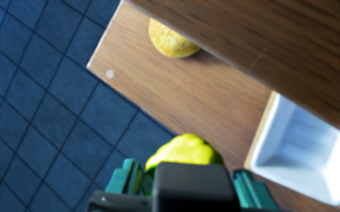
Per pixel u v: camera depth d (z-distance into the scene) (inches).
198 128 16.83
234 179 8.83
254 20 3.55
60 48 59.91
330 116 3.19
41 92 62.85
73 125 59.18
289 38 3.37
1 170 70.06
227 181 5.24
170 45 16.11
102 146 56.10
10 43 66.64
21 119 66.05
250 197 7.18
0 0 67.61
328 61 3.19
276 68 3.45
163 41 16.29
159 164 6.08
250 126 15.46
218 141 16.31
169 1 4.06
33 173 65.06
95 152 56.92
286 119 13.69
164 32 16.16
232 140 15.94
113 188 7.79
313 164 13.33
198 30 3.89
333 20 3.15
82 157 58.45
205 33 3.84
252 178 8.17
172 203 4.95
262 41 3.52
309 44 3.27
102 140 56.04
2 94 68.63
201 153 8.92
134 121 52.64
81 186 58.88
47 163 62.94
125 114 53.46
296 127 13.54
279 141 13.98
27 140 65.46
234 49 3.68
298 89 3.34
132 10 18.53
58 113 60.88
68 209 60.75
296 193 14.45
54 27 60.41
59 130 60.96
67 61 59.20
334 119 3.17
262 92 15.12
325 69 3.20
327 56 3.19
